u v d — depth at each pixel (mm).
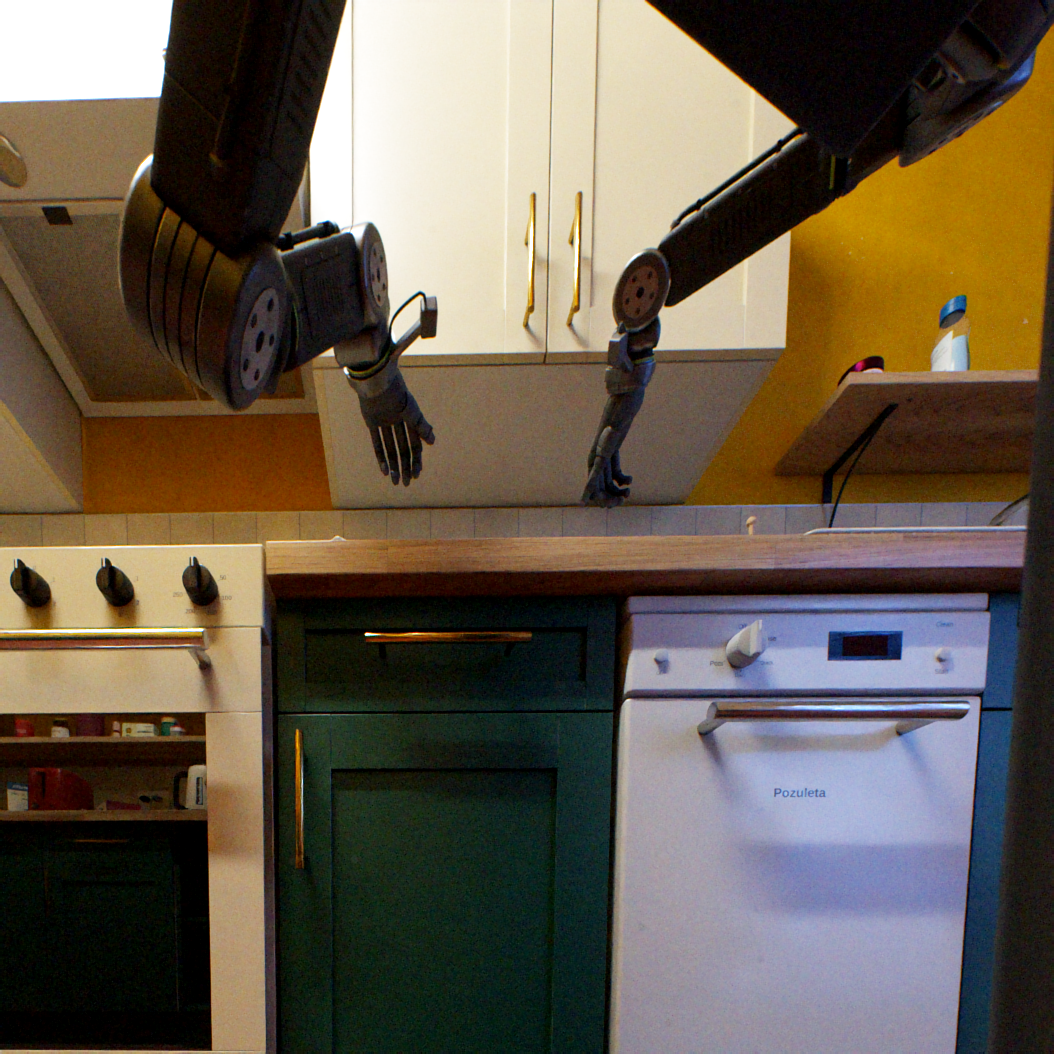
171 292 366
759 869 683
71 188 847
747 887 685
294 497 1226
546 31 865
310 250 467
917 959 687
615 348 682
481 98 881
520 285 891
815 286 1174
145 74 754
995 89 500
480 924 715
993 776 681
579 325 894
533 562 637
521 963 717
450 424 1023
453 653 692
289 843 705
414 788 705
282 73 309
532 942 715
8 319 994
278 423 1216
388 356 608
